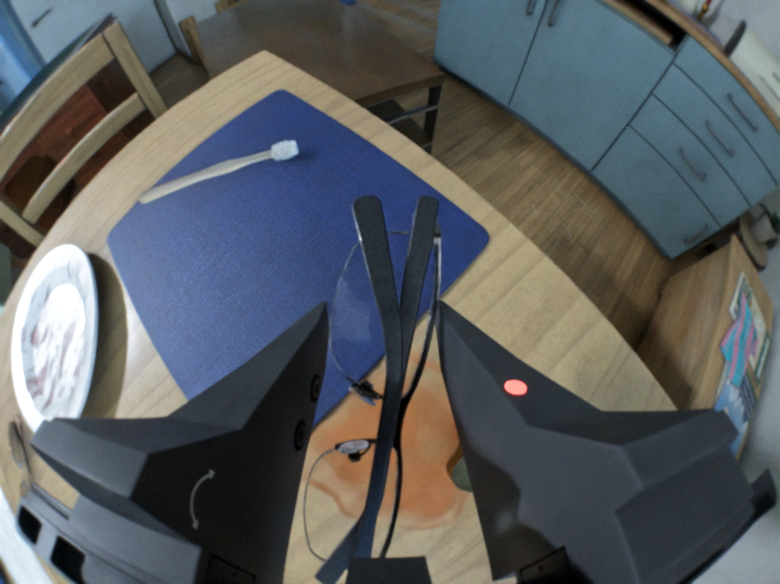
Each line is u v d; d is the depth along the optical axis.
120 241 0.221
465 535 0.161
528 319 0.209
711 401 0.450
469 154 1.187
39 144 0.584
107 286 0.209
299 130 0.258
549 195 1.138
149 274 0.211
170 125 0.272
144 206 0.233
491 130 1.242
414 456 0.179
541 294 0.215
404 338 0.084
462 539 0.160
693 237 0.810
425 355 0.101
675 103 0.595
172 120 0.275
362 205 0.086
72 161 0.322
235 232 0.223
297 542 0.157
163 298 0.205
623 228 1.107
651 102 0.671
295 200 0.233
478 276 0.218
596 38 0.660
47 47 0.604
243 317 0.203
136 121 0.973
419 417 0.187
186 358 0.191
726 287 0.551
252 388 0.055
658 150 0.769
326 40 0.795
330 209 0.230
